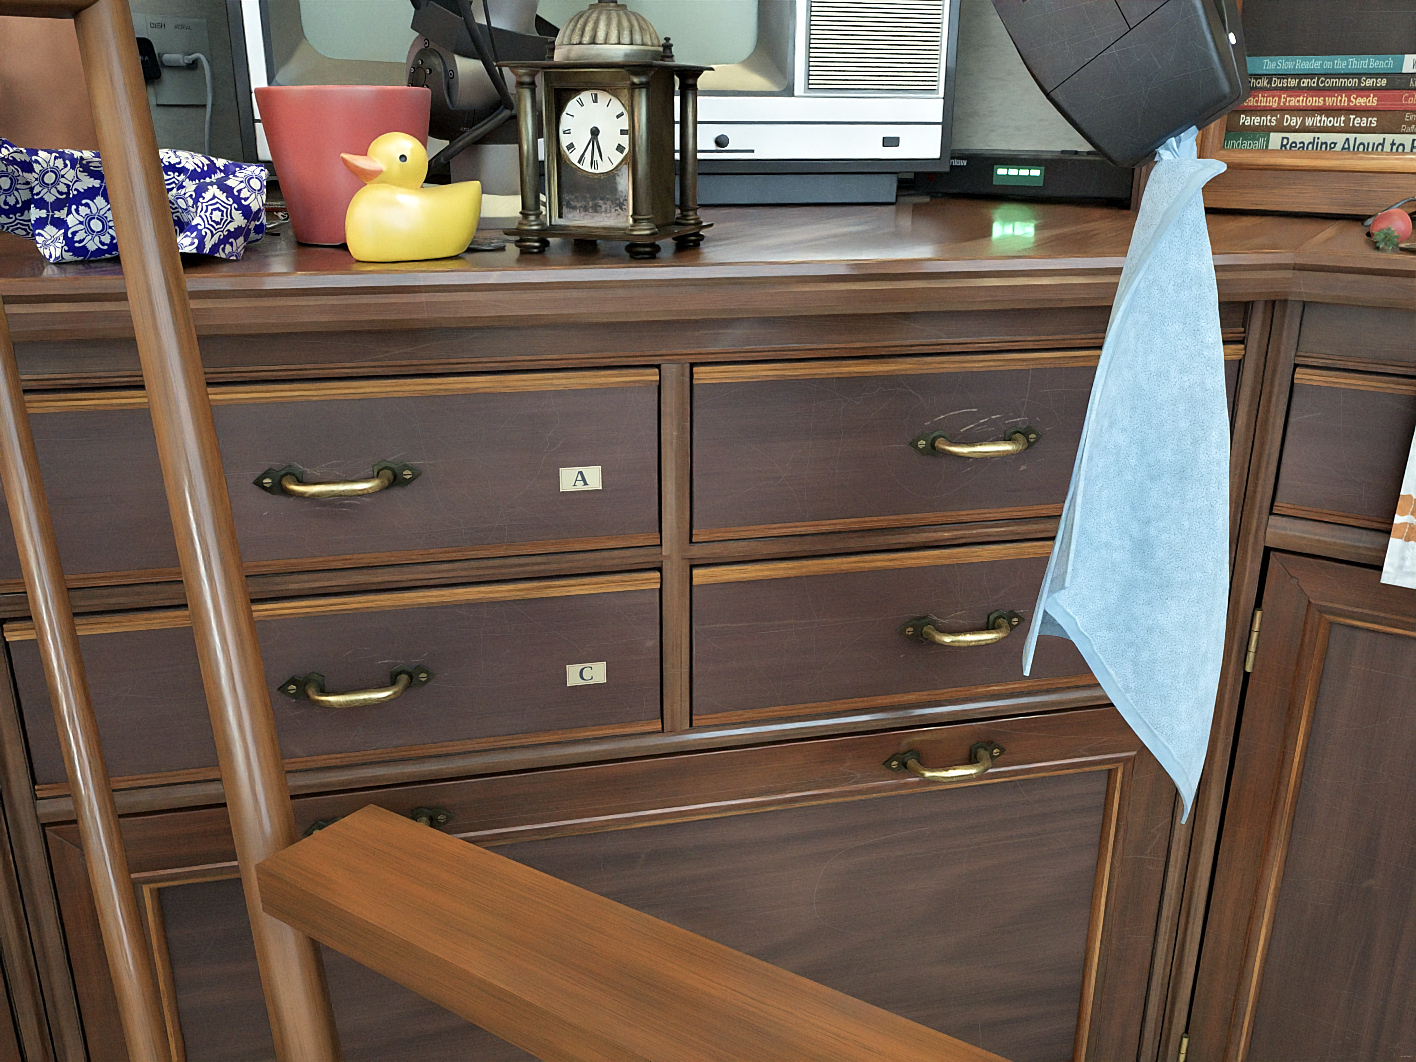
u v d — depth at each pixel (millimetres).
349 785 789
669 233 724
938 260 734
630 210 728
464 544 754
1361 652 871
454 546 753
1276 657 896
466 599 765
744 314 715
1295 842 934
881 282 729
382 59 999
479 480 743
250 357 696
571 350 737
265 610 736
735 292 708
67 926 774
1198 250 576
